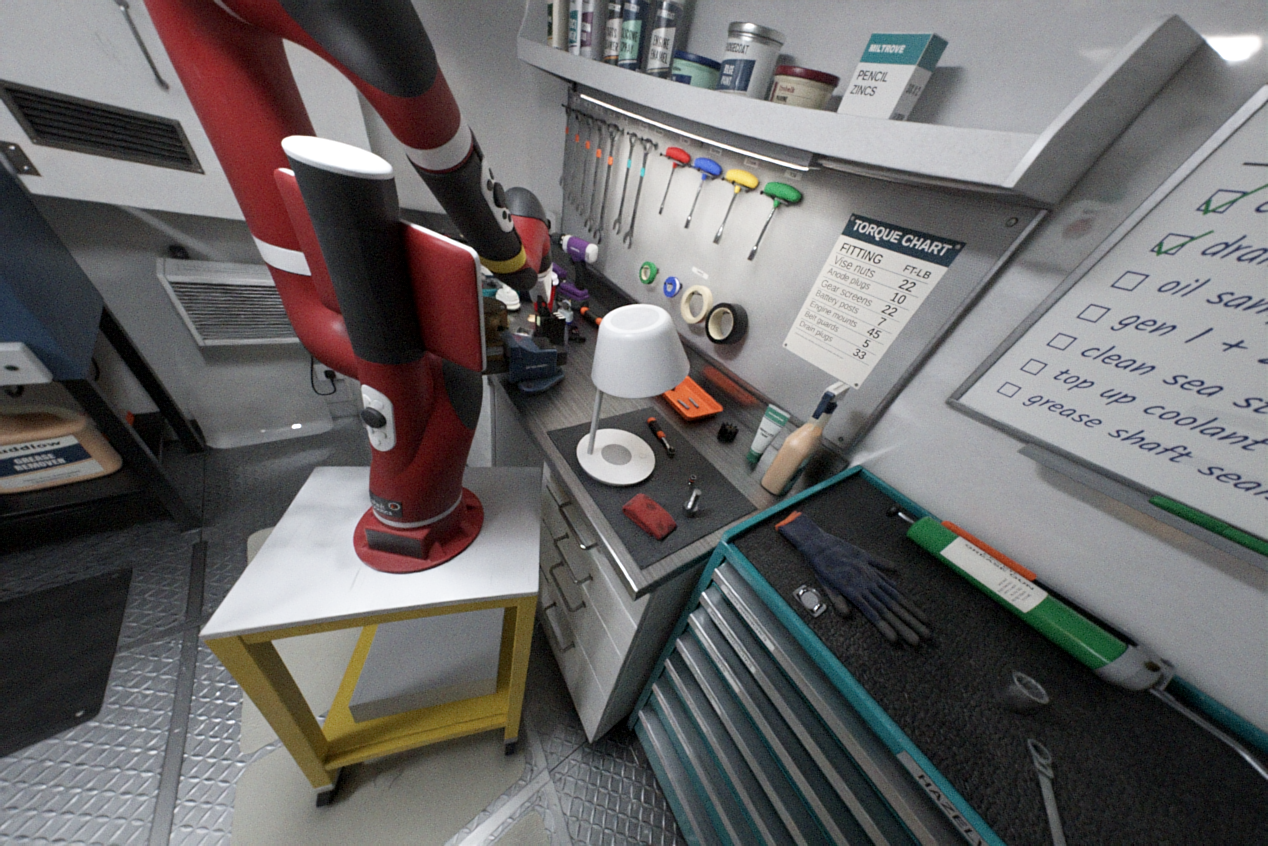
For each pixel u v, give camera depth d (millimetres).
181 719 1203
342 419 2100
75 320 1260
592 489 844
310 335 649
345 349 639
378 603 689
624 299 1532
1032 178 561
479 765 1201
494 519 847
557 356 1117
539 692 1345
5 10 1041
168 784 1121
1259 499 603
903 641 639
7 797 1097
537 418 998
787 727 694
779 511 777
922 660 623
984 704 598
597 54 1254
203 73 491
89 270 1479
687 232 1225
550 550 1177
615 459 908
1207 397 609
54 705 1205
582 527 943
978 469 796
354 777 1155
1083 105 514
